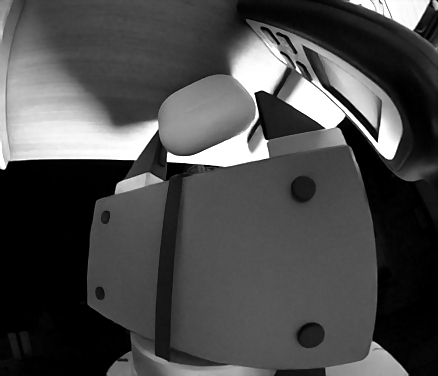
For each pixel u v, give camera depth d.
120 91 0.085
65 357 1.990
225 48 0.079
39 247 1.910
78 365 1.930
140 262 0.053
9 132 0.063
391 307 1.331
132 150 0.128
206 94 0.080
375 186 1.902
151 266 0.051
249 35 0.073
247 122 0.078
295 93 0.097
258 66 0.093
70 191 1.200
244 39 0.075
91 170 1.106
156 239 0.053
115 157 0.128
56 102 0.071
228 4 0.055
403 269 1.335
